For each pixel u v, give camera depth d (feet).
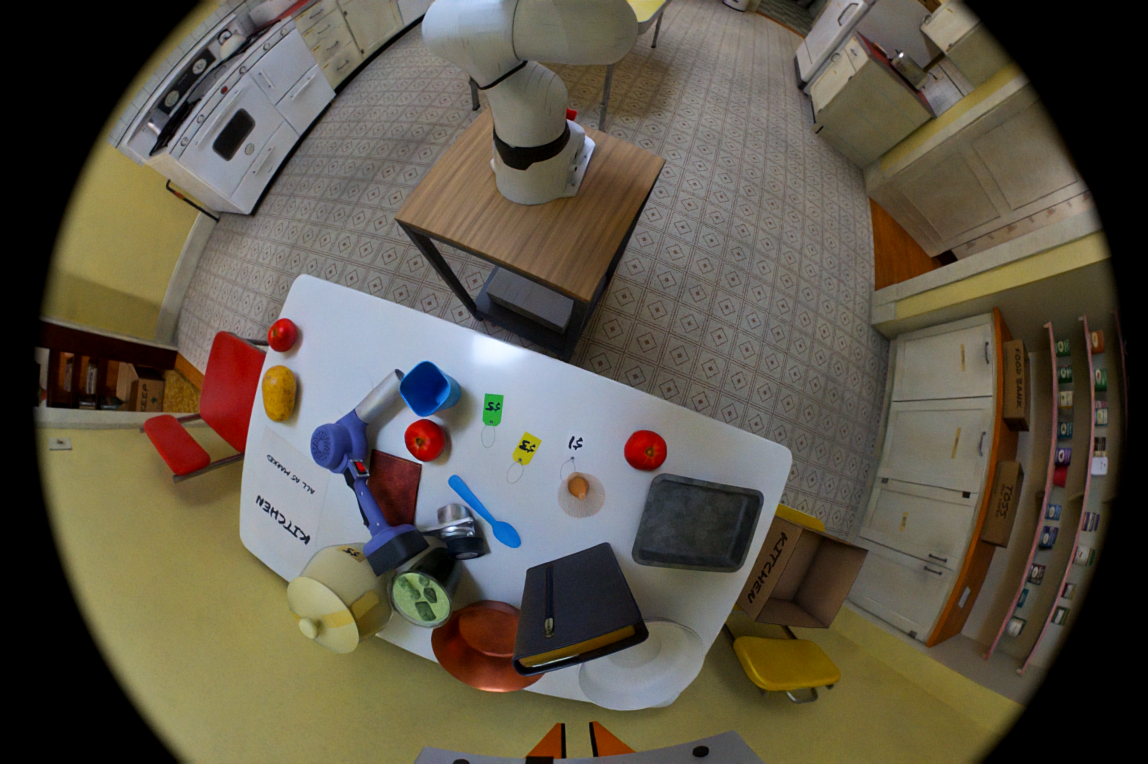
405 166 4.320
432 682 1.438
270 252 4.024
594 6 0.572
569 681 1.624
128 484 0.780
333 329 1.625
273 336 1.415
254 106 2.280
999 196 2.065
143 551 0.587
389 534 1.226
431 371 1.494
